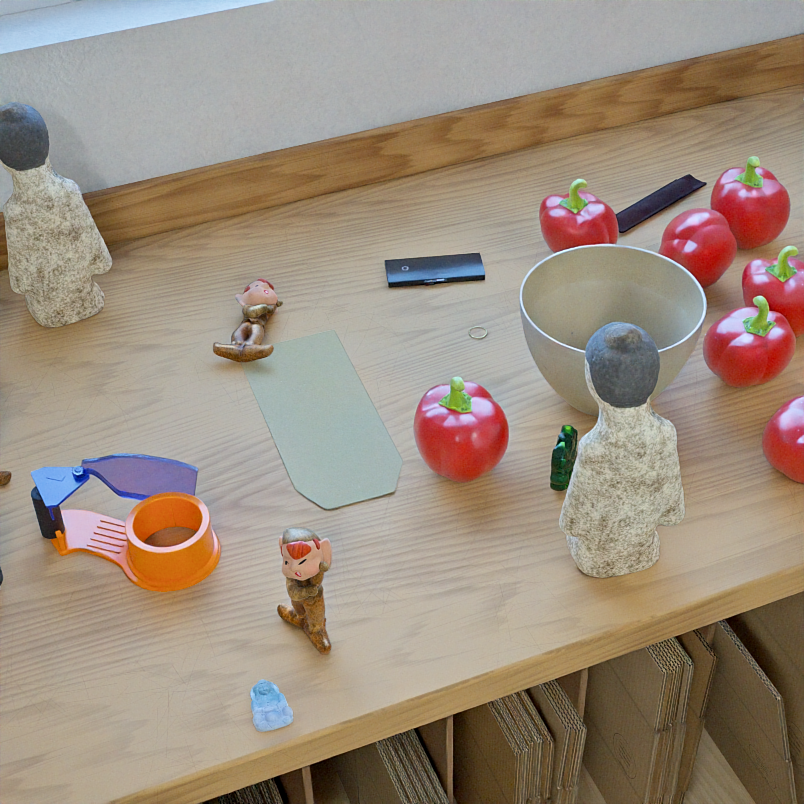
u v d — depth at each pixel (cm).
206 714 114.4
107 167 161.9
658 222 166.6
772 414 140.6
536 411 141.6
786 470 130.0
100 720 114.1
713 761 197.6
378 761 165.8
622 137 181.4
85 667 118.2
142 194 162.3
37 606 123.4
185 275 160.3
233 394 144.4
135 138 161.0
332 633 120.5
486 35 170.6
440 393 132.2
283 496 133.2
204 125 163.4
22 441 139.6
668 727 170.5
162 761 111.0
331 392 144.2
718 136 181.2
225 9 155.5
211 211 167.3
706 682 166.7
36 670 118.1
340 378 145.8
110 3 157.2
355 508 131.8
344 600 123.3
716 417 140.5
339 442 138.5
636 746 176.3
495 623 121.0
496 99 177.0
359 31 163.5
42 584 125.3
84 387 145.7
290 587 116.1
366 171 172.4
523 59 174.8
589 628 120.4
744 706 170.9
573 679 162.7
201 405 143.2
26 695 116.1
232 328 152.7
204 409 142.8
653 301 143.6
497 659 118.1
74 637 120.7
